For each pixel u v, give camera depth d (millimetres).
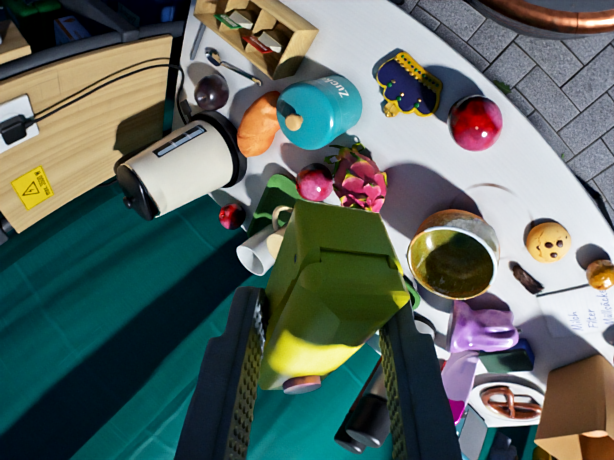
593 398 301
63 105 354
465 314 419
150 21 653
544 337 406
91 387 544
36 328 520
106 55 375
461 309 426
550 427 336
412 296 528
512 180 317
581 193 270
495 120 252
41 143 384
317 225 91
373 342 709
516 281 389
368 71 343
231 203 662
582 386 336
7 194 379
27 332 504
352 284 79
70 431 475
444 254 426
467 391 457
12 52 250
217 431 66
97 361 572
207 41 447
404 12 275
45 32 452
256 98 470
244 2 349
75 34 414
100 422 517
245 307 103
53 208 511
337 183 393
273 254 542
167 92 1109
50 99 344
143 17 657
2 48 242
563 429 311
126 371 608
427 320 543
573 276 326
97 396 545
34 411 442
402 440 64
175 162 470
